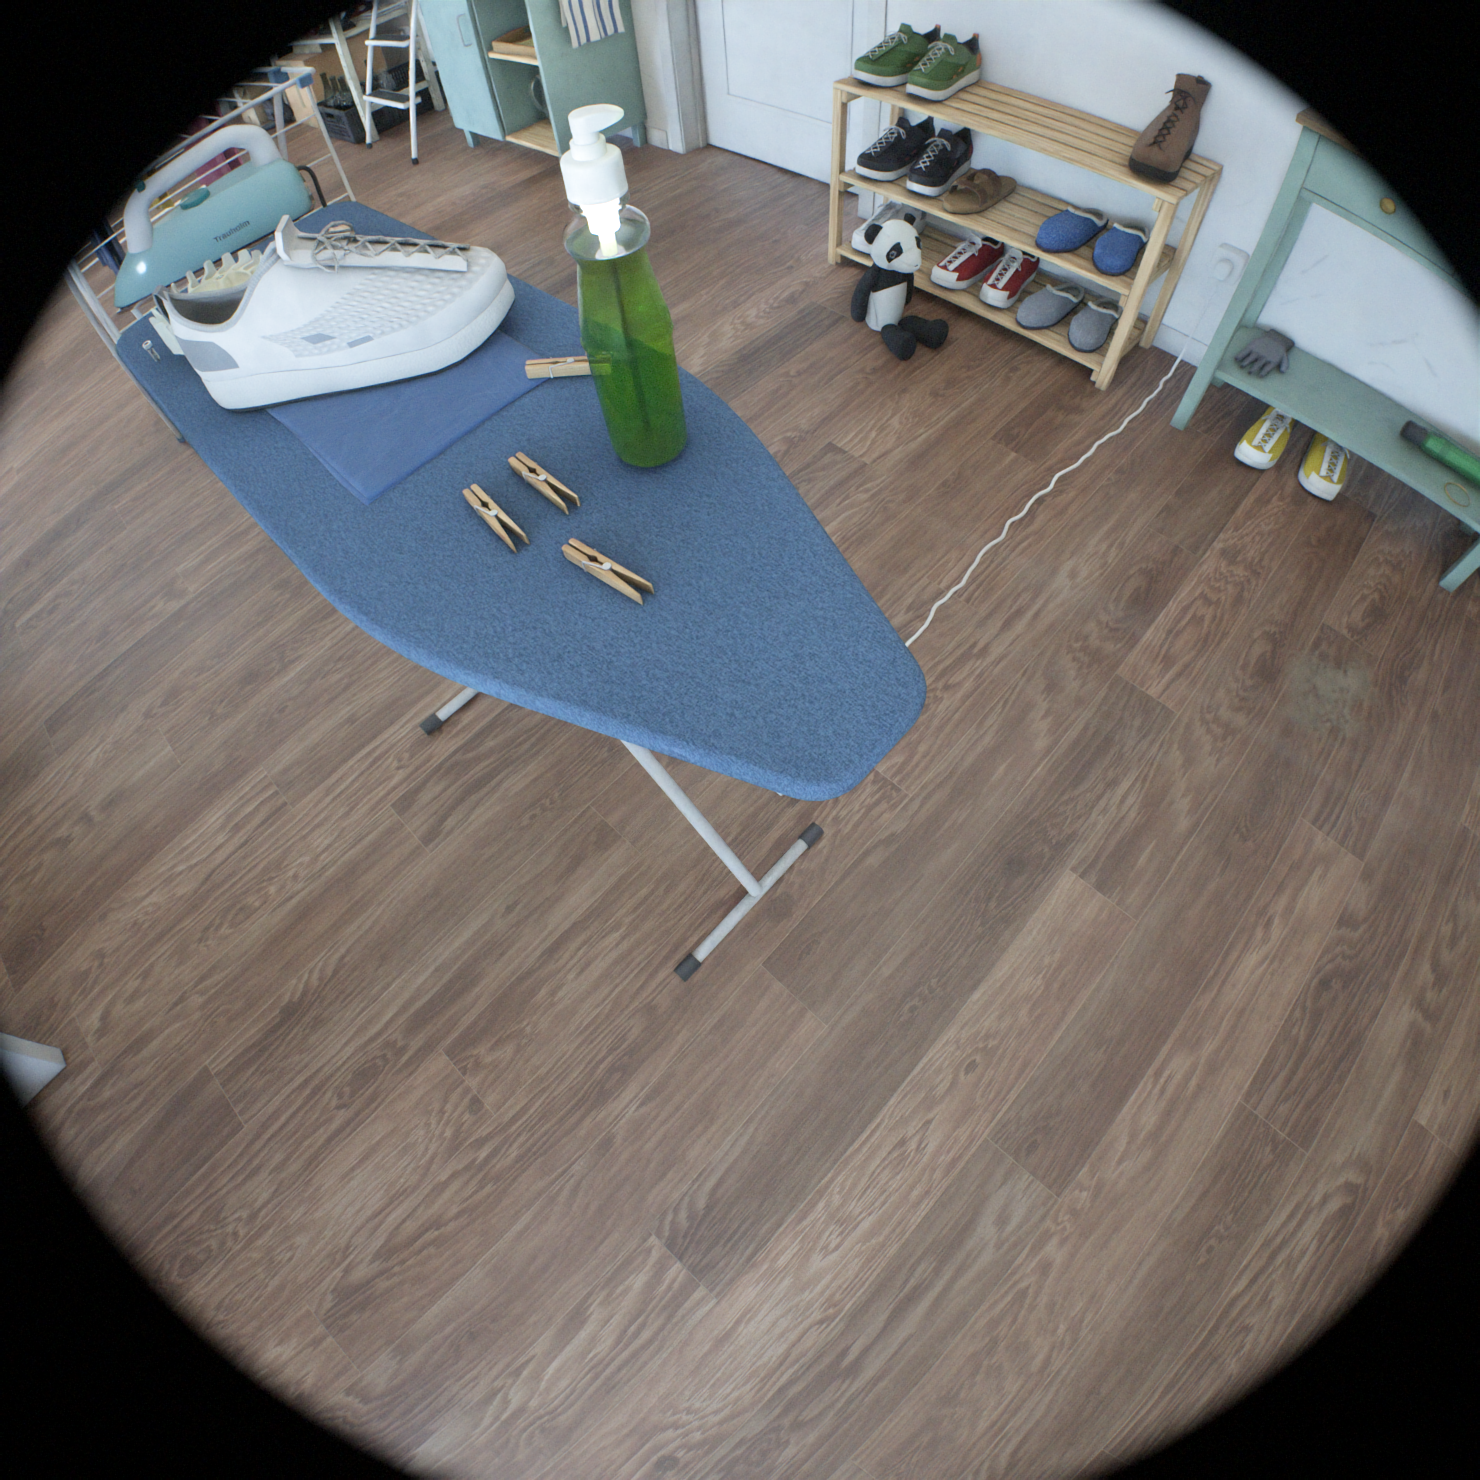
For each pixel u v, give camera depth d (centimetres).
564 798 134.1
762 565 48.2
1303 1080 105.3
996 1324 93.0
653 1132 107.5
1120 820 127.5
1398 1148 98.4
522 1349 93.5
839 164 185.4
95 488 185.3
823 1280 97.1
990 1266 96.7
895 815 129.9
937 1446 85.5
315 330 53.5
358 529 51.6
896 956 118.4
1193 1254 95.1
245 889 127.8
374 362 56.7
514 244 228.8
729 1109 108.7
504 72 233.1
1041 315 181.1
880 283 181.3
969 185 171.7
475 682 45.4
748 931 121.3
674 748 42.5
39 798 138.5
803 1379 90.9
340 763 139.5
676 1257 99.2
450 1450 85.8
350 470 54.3
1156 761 132.5
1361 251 136.4
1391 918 116.1
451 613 47.5
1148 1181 100.5
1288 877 120.9
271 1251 99.2
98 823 135.2
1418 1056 104.8
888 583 154.3
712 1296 96.6
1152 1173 101.0
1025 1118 106.0
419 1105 110.0
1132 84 145.3
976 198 175.2
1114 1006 112.9
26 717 148.8
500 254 226.1
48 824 135.5
